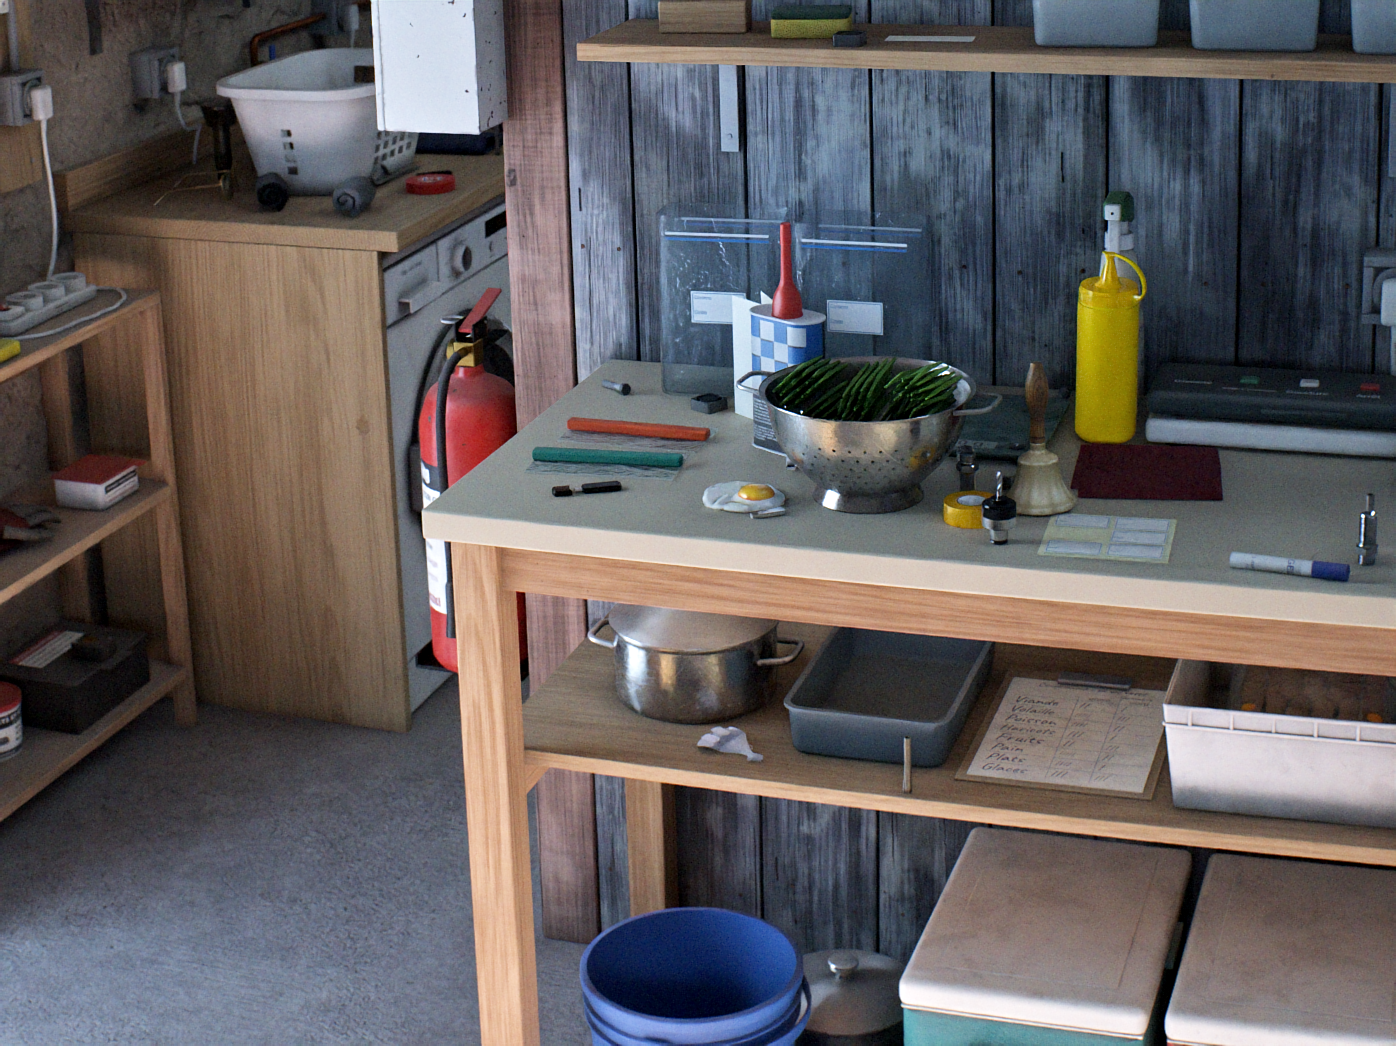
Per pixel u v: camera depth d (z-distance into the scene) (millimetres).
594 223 3160
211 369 4095
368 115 4181
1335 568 2314
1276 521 2489
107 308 3874
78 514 3912
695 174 3097
